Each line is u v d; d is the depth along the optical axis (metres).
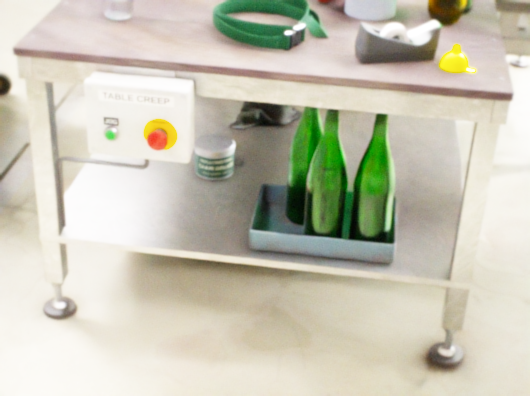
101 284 2.225
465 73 1.749
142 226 2.051
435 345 2.053
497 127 1.730
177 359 2.001
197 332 2.083
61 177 1.947
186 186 2.211
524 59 3.551
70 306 2.124
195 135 2.444
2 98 3.106
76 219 2.066
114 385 1.924
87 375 1.947
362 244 1.941
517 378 1.990
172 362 1.992
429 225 2.100
